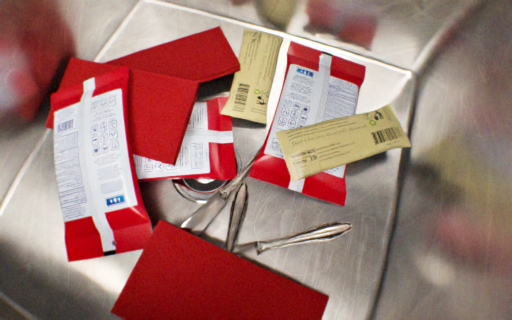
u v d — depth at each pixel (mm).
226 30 449
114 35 444
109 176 301
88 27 389
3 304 279
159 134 327
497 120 198
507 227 155
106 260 315
